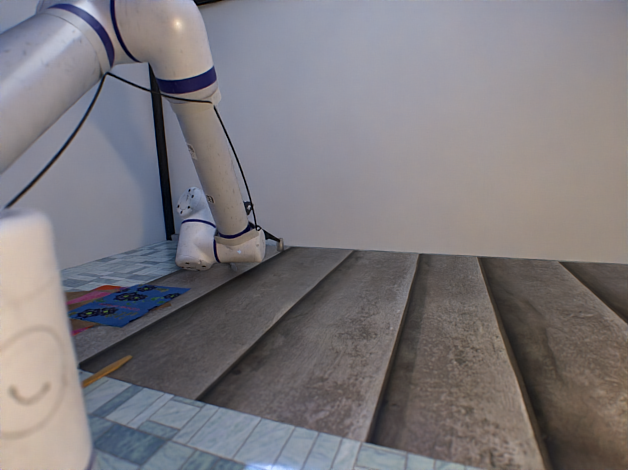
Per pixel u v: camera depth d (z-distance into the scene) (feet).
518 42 3.349
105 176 4.231
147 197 4.864
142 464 1.222
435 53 3.621
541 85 3.353
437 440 1.294
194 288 3.063
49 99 1.446
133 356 1.953
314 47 4.038
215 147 2.434
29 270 0.588
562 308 2.407
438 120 3.736
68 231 3.824
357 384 1.653
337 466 1.201
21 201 3.362
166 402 1.561
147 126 4.806
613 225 3.363
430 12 3.562
